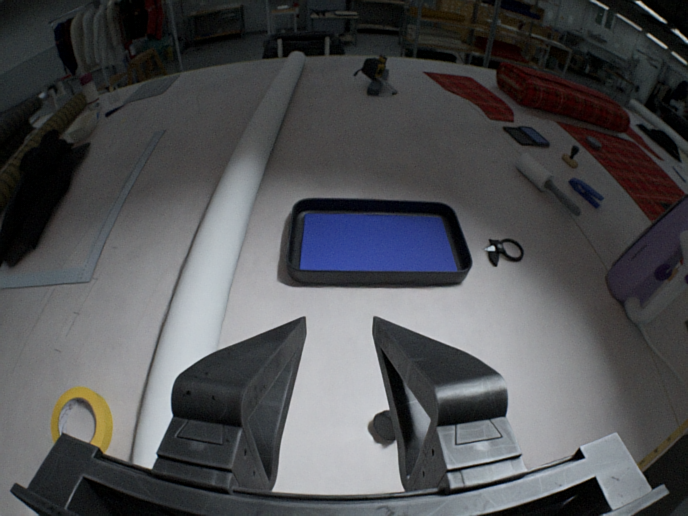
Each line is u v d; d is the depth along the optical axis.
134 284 0.484
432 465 0.064
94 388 0.357
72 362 0.378
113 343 0.409
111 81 3.204
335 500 0.053
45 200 0.598
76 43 1.977
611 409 0.329
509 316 0.453
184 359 0.330
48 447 0.281
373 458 0.327
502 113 0.993
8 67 4.598
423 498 0.051
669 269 0.337
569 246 0.556
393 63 1.328
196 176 0.684
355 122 0.854
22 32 4.088
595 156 0.863
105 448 0.299
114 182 0.688
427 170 0.702
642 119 1.536
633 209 0.671
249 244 0.545
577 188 0.696
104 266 0.508
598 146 0.893
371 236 0.548
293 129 0.822
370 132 0.815
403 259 0.515
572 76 6.246
